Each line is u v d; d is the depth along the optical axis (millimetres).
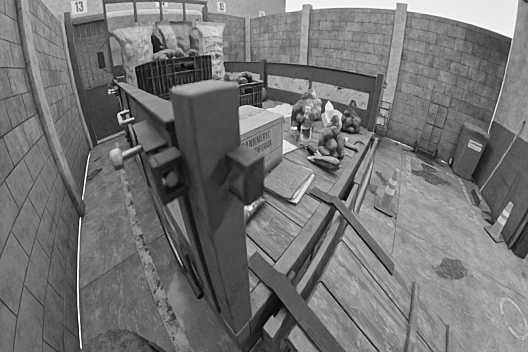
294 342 353
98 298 993
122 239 1489
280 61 5405
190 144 156
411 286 544
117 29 1311
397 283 536
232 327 328
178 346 887
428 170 2624
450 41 2214
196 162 158
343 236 598
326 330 381
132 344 515
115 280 1149
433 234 1514
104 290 1057
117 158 197
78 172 2007
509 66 1426
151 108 232
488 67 1791
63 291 777
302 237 568
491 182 1756
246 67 2310
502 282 845
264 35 5494
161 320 995
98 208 1788
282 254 520
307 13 4193
